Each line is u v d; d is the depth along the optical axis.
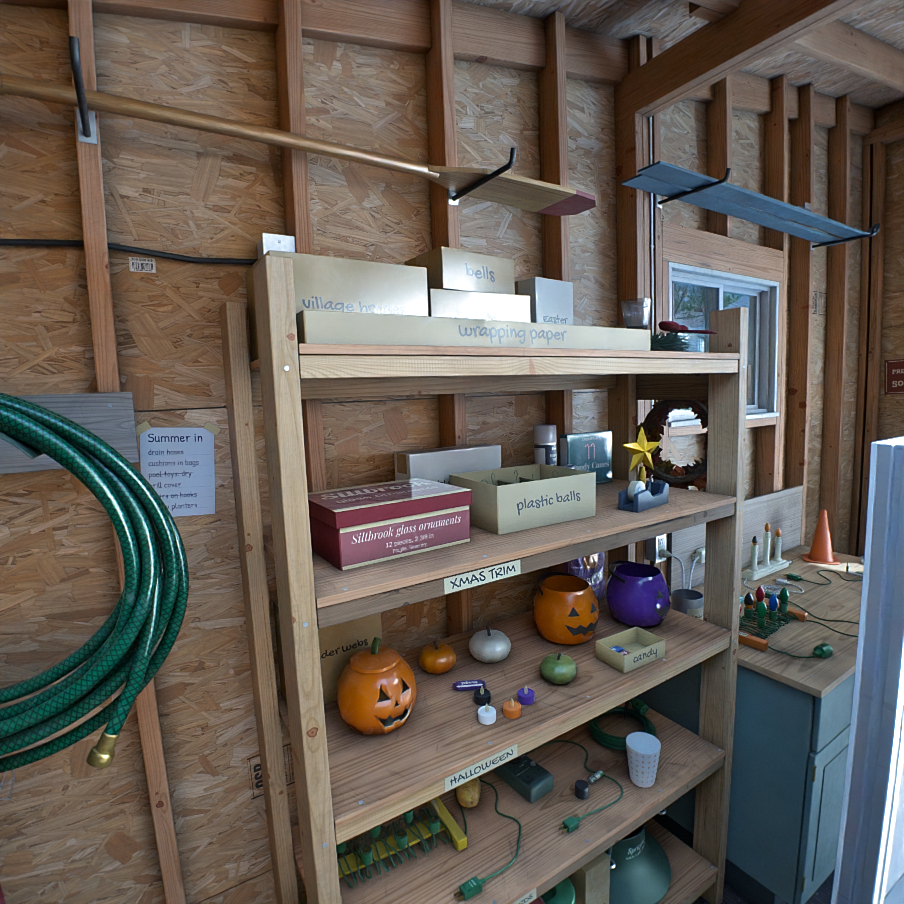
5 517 0.983
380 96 1.320
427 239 1.424
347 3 1.217
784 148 2.212
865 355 2.931
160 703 1.155
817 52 1.711
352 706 1.003
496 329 0.935
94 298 0.962
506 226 1.561
